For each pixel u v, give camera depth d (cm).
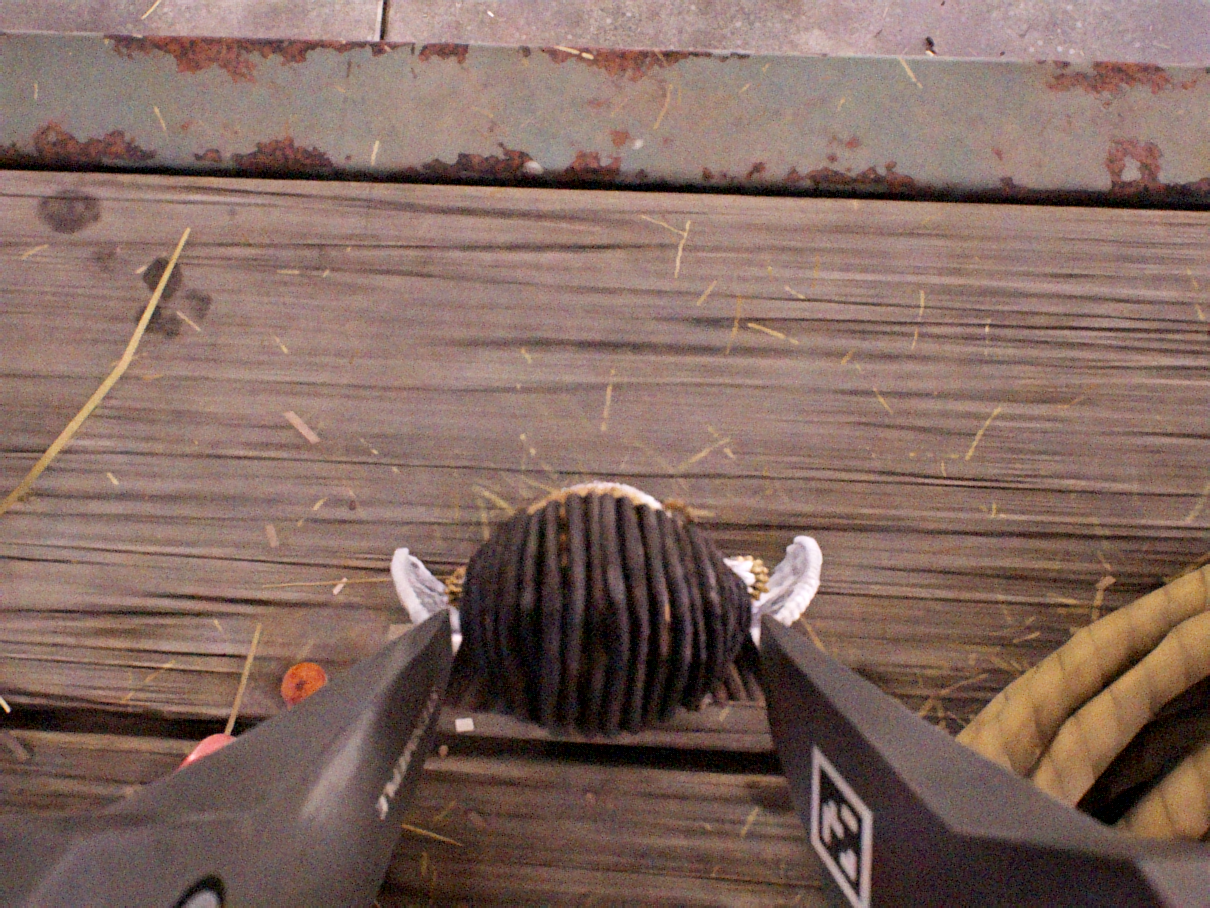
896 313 21.2
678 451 20.8
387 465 21.0
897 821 7.5
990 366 20.9
